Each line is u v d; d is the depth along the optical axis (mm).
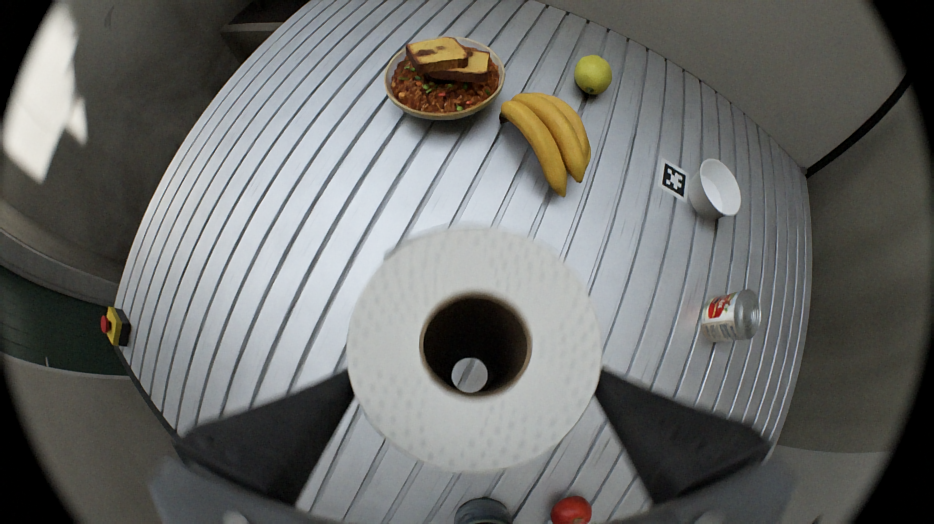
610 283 454
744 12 330
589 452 391
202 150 532
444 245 132
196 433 56
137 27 666
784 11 233
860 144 306
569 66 588
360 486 371
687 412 73
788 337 415
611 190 495
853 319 313
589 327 117
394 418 103
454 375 421
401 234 475
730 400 390
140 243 474
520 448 98
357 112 538
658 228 477
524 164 519
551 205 487
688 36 502
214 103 571
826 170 536
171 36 981
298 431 73
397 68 516
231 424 67
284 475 57
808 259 458
